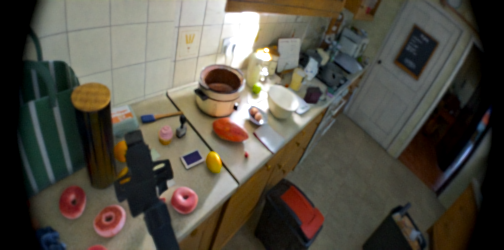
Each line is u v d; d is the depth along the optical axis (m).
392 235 1.788
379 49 3.358
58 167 0.613
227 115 1.201
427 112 3.110
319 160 2.807
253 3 0.836
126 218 0.662
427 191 3.323
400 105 3.375
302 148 2.092
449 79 2.807
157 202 0.410
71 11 0.608
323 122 2.241
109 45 0.774
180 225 0.717
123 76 0.890
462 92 4.828
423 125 5.103
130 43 0.841
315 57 2.092
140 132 0.559
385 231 1.851
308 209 1.519
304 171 2.560
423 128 5.411
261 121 1.261
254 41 1.552
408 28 3.034
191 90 1.232
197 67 1.229
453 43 2.674
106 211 0.627
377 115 3.646
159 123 0.982
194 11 1.016
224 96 1.076
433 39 2.831
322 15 1.468
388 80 3.400
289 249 1.512
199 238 1.033
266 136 1.194
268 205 1.568
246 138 1.081
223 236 1.340
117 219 0.622
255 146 1.116
